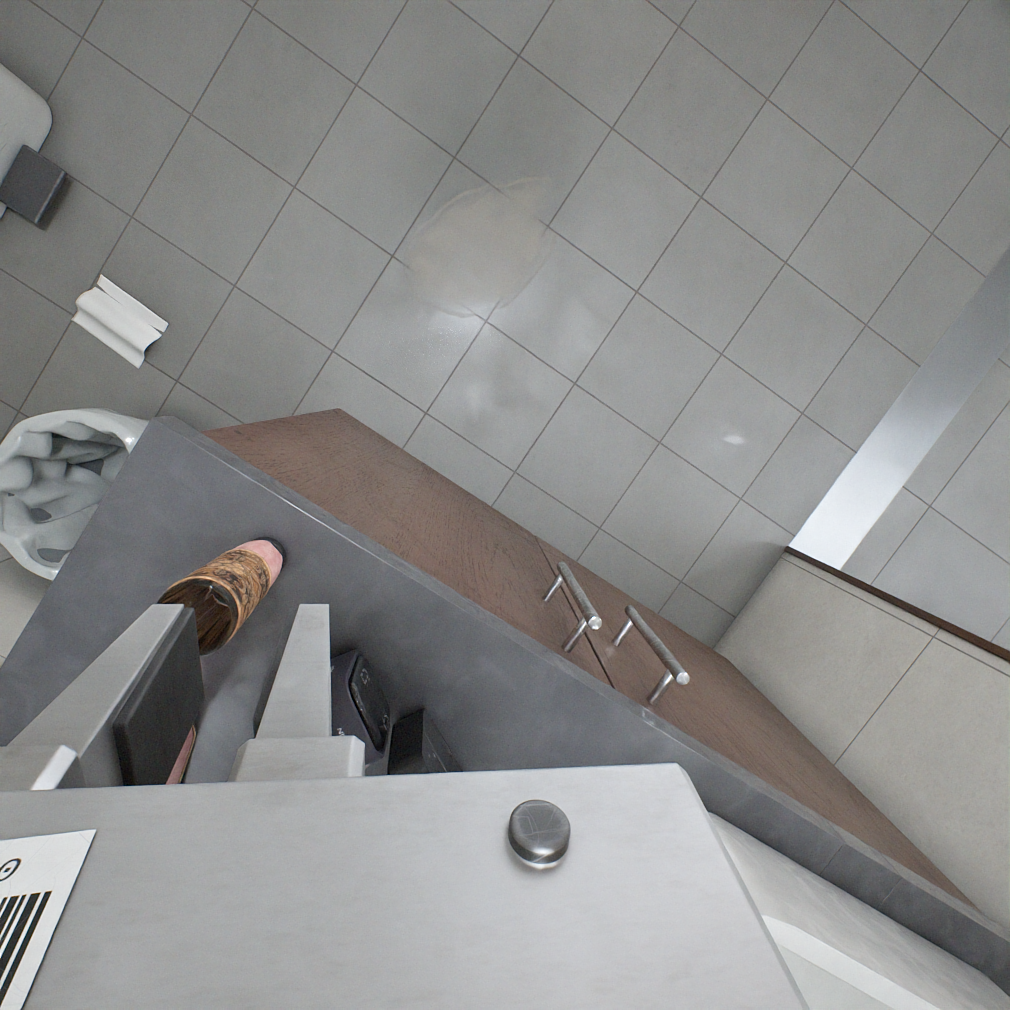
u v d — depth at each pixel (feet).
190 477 1.321
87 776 0.275
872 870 1.584
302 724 0.298
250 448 1.673
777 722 2.796
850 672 3.013
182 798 0.199
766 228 3.714
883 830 2.130
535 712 1.456
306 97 3.437
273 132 3.451
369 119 3.475
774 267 3.751
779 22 3.549
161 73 3.370
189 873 0.176
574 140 3.566
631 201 3.637
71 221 3.448
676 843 0.199
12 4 3.274
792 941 1.133
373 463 2.536
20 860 0.175
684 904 0.180
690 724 1.861
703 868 0.191
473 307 3.664
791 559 3.915
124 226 3.470
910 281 3.821
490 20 3.443
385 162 3.514
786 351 3.832
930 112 3.680
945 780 2.342
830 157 3.679
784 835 1.551
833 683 3.064
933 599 4.150
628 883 0.184
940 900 1.614
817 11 3.554
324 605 0.403
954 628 2.656
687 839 0.200
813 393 3.884
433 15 3.420
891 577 4.106
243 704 1.404
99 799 0.196
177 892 0.171
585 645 1.955
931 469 4.012
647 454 3.868
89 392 3.587
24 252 3.454
